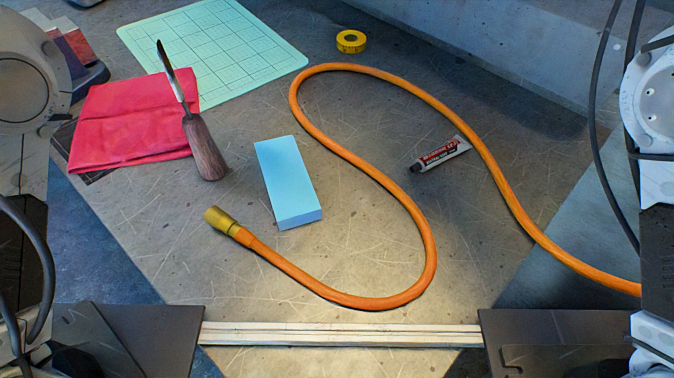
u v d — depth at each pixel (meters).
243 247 0.461
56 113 0.208
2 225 0.196
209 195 0.508
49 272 0.193
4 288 0.207
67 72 0.206
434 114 0.615
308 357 0.384
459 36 0.579
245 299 0.421
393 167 0.544
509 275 0.443
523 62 0.533
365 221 0.486
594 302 0.887
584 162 0.555
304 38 0.749
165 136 0.563
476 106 0.629
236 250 0.458
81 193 0.508
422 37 0.747
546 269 0.935
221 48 0.719
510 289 1.098
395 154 0.559
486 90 0.656
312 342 0.378
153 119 0.583
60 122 0.211
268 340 0.375
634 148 0.222
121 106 0.602
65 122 0.590
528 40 0.509
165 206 0.496
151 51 0.710
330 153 0.559
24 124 0.182
